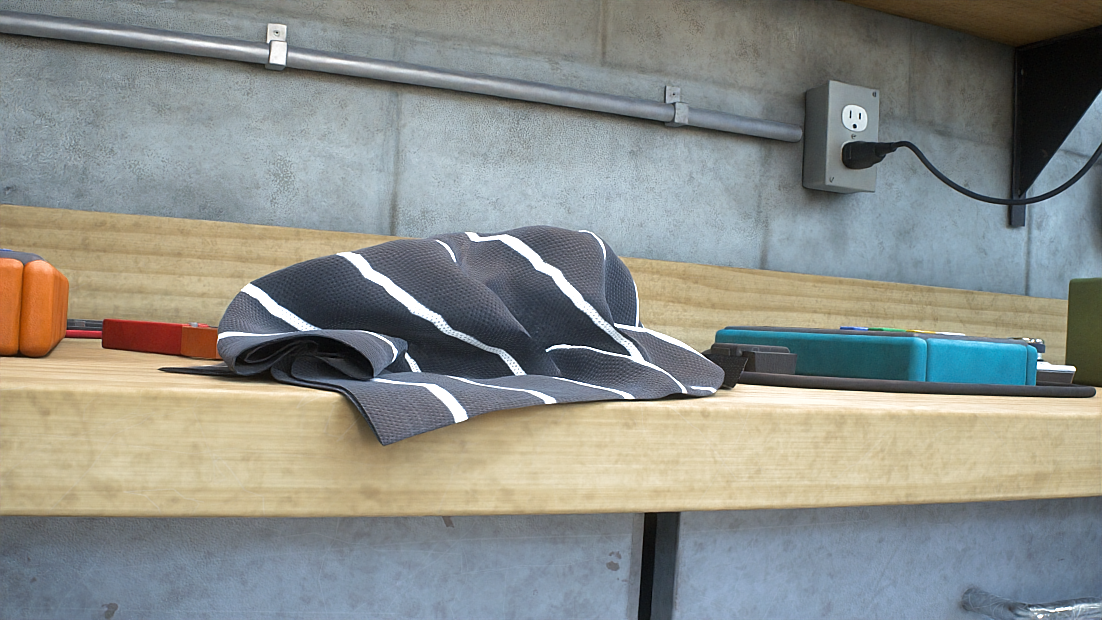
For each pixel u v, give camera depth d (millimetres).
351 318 413
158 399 313
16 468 297
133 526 344
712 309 1075
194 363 468
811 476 408
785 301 1110
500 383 400
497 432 356
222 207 908
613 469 374
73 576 336
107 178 869
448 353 433
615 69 1057
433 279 416
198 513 319
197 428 318
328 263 414
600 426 372
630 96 1062
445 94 985
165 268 866
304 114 933
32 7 841
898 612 473
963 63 1239
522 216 1018
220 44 881
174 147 890
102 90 865
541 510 364
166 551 348
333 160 945
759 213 1128
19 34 837
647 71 1070
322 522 369
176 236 869
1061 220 1312
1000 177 1266
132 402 310
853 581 462
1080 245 1327
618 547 415
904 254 1206
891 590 471
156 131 884
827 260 1161
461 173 993
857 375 691
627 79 1060
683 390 407
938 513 481
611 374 417
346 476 336
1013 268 1277
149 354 530
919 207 1213
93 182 865
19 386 298
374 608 377
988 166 1257
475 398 346
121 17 869
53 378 321
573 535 407
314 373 382
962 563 488
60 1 849
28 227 823
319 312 413
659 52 1073
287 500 329
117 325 561
